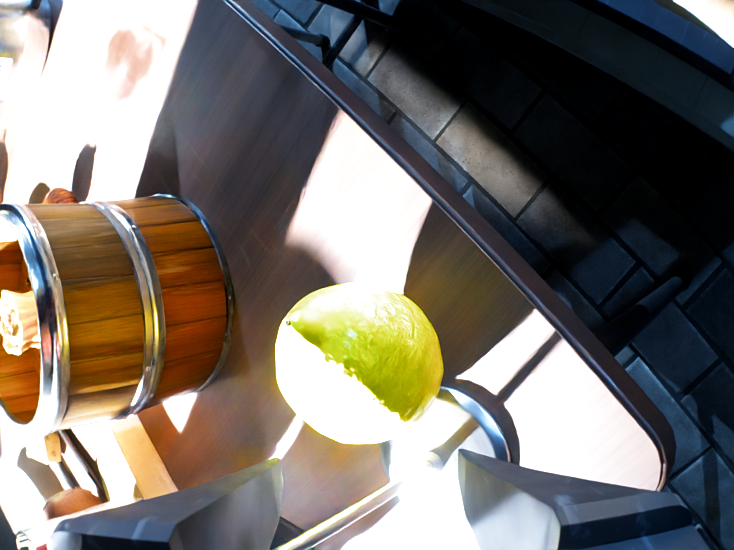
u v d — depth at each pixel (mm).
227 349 360
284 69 318
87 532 101
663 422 239
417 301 285
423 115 1120
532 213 1021
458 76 1070
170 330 320
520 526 123
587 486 118
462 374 276
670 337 901
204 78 355
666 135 871
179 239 337
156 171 389
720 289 845
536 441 257
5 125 551
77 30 449
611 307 955
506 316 261
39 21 464
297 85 314
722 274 841
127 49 402
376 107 1176
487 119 1049
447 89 1086
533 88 992
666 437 232
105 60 421
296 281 326
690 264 872
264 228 336
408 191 282
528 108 1004
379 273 296
